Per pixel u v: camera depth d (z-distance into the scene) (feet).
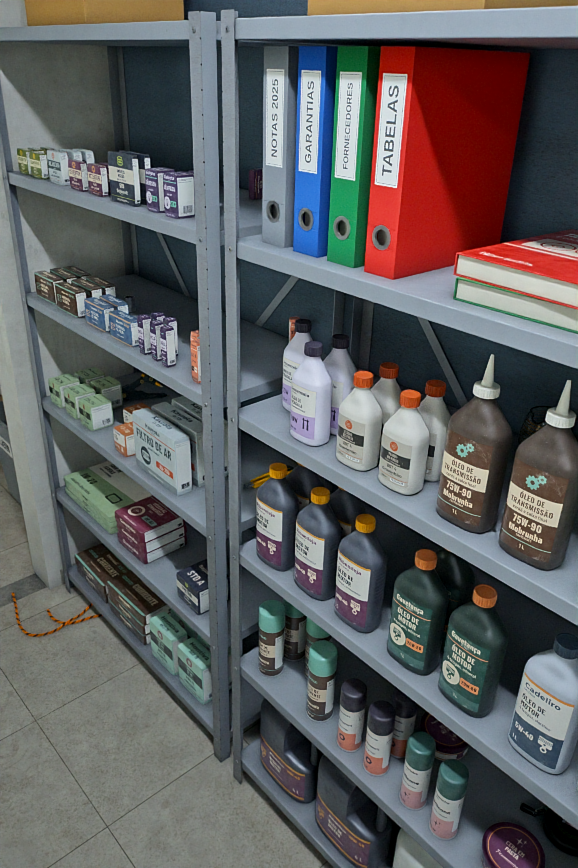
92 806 6.356
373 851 5.449
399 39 3.101
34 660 7.875
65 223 7.337
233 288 4.409
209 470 5.302
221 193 5.823
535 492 3.272
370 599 4.497
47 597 8.798
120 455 6.637
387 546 5.487
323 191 3.818
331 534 4.656
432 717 5.302
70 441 8.339
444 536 3.677
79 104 6.991
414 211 3.513
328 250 3.883
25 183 6.328
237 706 6.137
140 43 5.377
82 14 5.183
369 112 3.452
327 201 3.864
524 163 4.123
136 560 7.114
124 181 5.199
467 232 3.873
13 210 6.807
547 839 4.639
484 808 4.823
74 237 7.458
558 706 3.534
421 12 2.905
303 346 4.626
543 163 4.038
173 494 6.065
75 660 7.891
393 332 5.277
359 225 3.694
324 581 4.820
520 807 4.792
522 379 4.557
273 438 4.581
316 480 5.110
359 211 3.656
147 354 5.750
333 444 4.482
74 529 8.845
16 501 10.673
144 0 5.390
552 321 3.012
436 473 4.067
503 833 4.510
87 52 6.861
